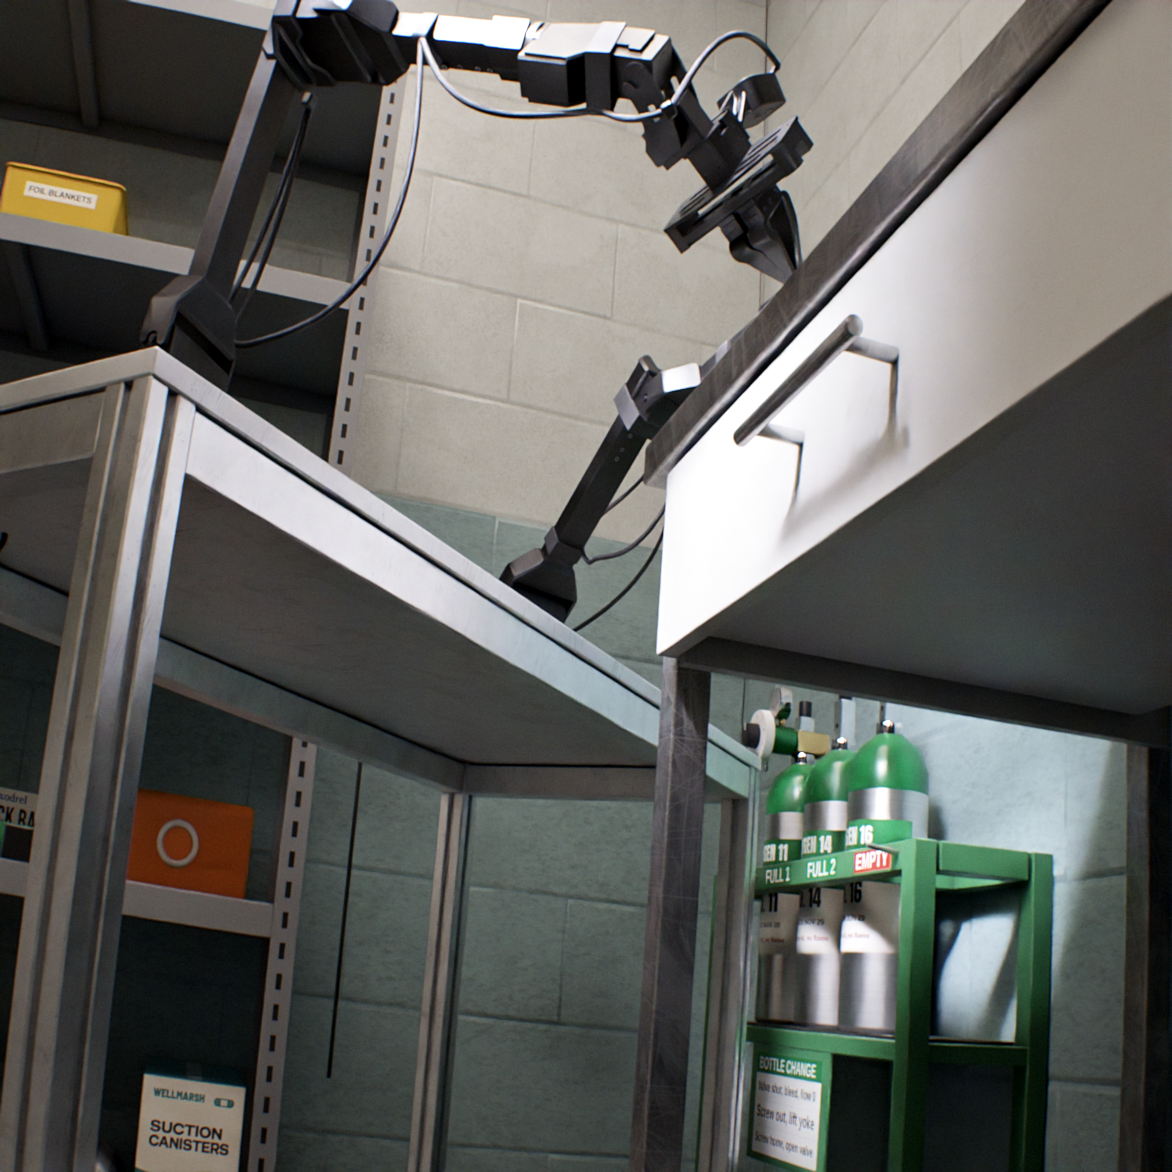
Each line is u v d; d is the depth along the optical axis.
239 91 2.238
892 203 0.724
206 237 1.048
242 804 2.158
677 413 1.088
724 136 1.005
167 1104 1.689
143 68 2.186
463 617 0.992
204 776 2.150
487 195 2.543
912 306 0.701
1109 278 0.519
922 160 0.692
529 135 2.602
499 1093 2.174
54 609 1.147
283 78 1.095
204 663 1.333
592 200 2.610
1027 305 0.583
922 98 2.022
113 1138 1.976
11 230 1.830
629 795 1.680
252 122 1.068
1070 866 1.397
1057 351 0.554
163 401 0.700
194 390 0.724
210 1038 2.059
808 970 1.693
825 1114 1.485
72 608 0.675
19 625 1.128
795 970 1.799
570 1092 2.209
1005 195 0.613
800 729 1.927
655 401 1.375
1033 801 1.490
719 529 0.969
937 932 1.658
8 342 2.199
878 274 0.750
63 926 0.620
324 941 2.148
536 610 1.098
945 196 0.676
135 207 2.329
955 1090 1.550
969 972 1.569
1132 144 0.510
